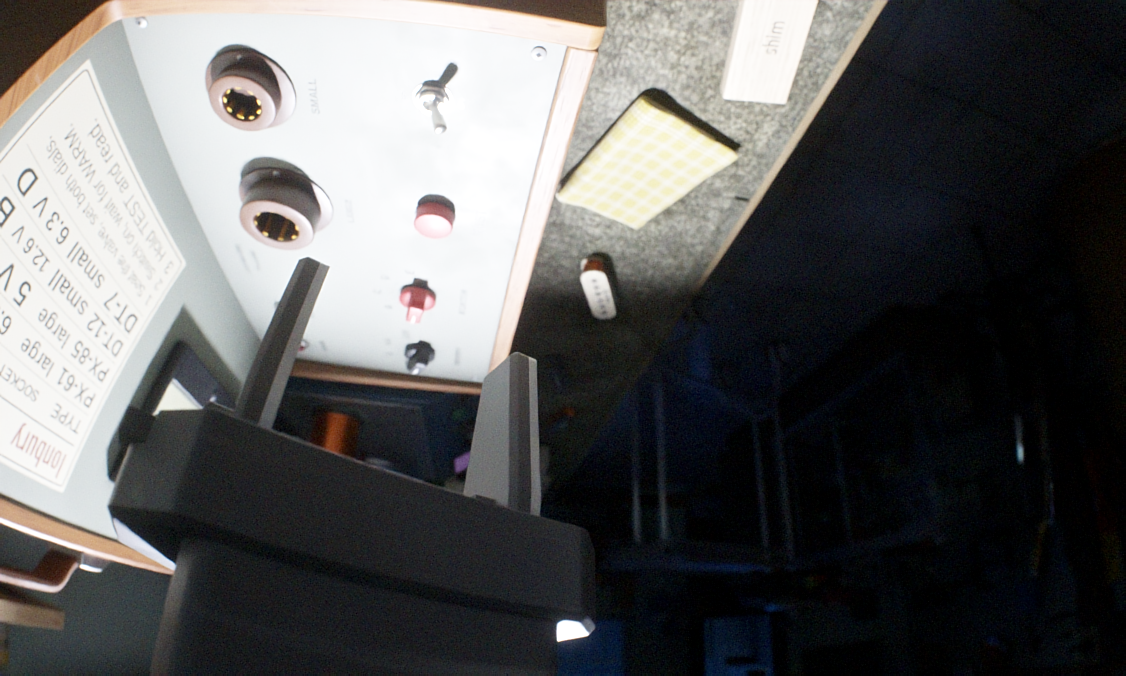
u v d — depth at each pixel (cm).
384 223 29.2
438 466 72.0
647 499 479.6
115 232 21.1
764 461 280.5
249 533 8.5
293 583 8.8
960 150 129.0
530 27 18.4
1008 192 140.7
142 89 19.5
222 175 25.2
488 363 44.6
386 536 10.3
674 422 314.8
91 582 42.6
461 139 24.1
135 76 18.7
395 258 32.1
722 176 37.8
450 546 11.0
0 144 12.4
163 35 17.4
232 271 33.0
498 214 28.7
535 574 12.0
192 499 8.1
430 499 11.3
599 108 32.8
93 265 20.1
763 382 264.9
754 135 34.3
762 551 185.9
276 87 20.4
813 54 28.4
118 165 19.8
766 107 32.2
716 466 399.8
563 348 61.2
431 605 10.3
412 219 29.0
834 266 179.6
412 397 51.5
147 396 27.5
